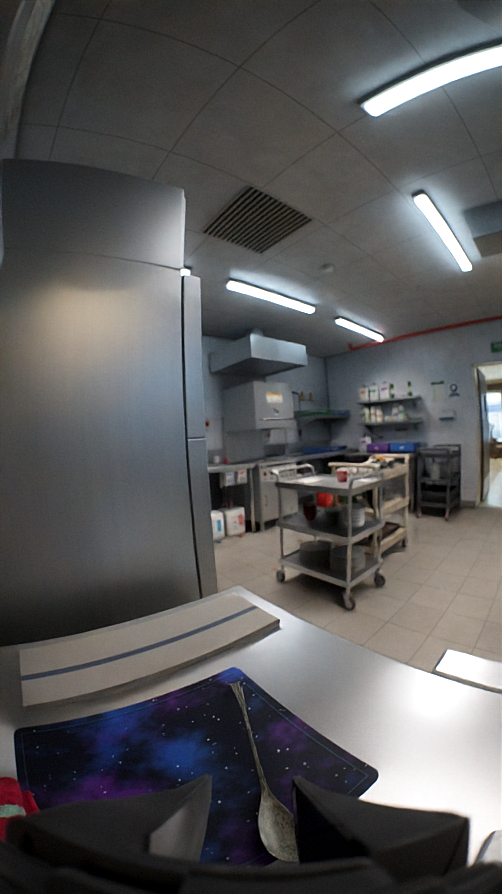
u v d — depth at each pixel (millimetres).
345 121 847
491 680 191
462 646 1174
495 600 1475
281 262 2315
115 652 302
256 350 3488
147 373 504
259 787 134
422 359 4197
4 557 348
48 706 194
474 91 424
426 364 4153
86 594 425
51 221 374
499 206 1114
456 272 2178
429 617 1538
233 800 122
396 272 2370
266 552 3080
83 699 219
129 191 457
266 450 4784
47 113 581
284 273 2512
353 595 2016
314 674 275
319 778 137
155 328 511
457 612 1498
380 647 1372
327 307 3314
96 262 436
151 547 503
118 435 473
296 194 1454
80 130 756
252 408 3736
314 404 5545
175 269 534
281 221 1728
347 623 1673
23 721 164
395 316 3496
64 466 418
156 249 504
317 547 2330
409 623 1533
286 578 2436
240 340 3597
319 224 1763
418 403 4336
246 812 110
